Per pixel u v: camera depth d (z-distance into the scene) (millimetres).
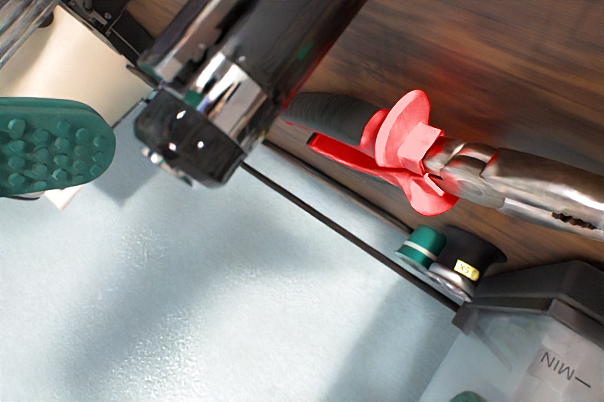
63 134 73
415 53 116
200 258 474
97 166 83
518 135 120
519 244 204
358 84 159
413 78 129
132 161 549
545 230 168
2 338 502
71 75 301
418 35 108
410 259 285
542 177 95
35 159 71
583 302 151
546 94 97
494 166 105
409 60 121
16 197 328
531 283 189
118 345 461
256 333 428
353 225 443
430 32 104
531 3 78
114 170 551
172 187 519
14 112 63
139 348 454
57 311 496
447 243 258
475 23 92
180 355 440
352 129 149
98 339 470
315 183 472
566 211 92
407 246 295
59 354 475
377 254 378
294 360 410
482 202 124
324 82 179
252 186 491
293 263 445
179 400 423
